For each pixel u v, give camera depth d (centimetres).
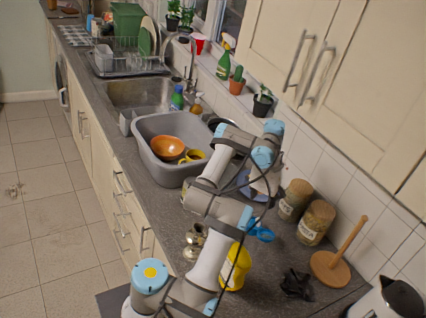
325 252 127.0
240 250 97.9
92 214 234.2
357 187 118.3
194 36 202.3
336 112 82.2
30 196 235.6
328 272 120.2
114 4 229.7
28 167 255.6
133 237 165.1
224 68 179.5
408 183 69.5
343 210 125.6
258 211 138.3
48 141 281.8
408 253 106.7
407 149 68.3
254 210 138.2
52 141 282.7
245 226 83.2
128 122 153.0
